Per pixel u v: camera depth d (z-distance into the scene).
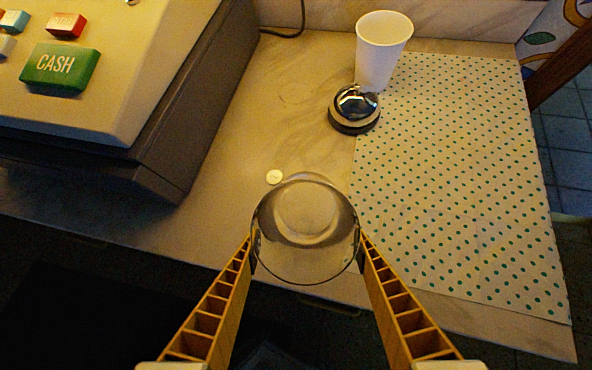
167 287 1.144
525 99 0.363
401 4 0.400
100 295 1.150
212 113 0.358
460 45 0.425
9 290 1.198
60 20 0.257
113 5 0.263
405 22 0.326
